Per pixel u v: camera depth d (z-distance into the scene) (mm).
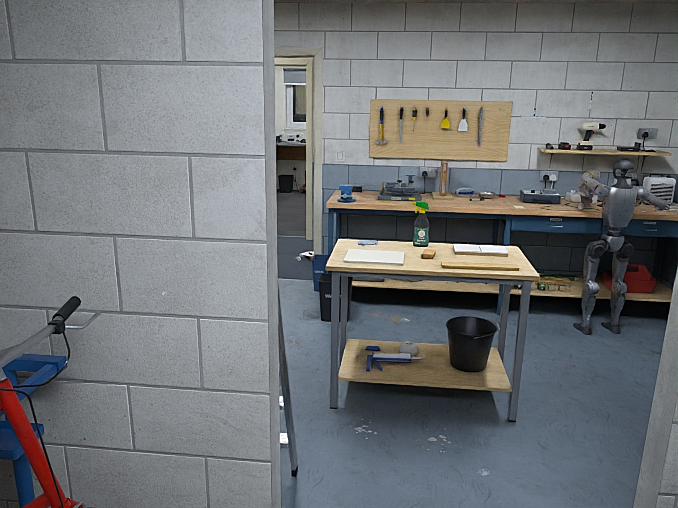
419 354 3525
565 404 3366
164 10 1390
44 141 1512
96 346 1661
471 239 5208
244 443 1695
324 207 5276
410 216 5215
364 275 3052
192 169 1489
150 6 1391
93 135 1493
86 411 1725
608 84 4739
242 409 1665
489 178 5046
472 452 2897
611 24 4617
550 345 4165
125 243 1565
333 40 4878
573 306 4954
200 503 1771
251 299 1569
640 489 1709
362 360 3432
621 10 4583
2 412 1349
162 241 1551
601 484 2673
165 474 1756
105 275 1597
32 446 1316
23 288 1636
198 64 1419
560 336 4326
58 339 1668
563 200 4846
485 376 3261
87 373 1689
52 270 1611
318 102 5018
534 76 4783
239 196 1495
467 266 3002
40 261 1607
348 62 4913
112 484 1787
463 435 3041
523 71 4782
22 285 1634
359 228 5293
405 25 4788
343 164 5155
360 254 3204
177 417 1696
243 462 1714
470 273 2946
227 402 1664
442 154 5009
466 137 4949
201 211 1517
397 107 4944
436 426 3120
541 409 3308
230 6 1371
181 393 1673
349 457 2840
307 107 6647
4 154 1534
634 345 4189
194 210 1518
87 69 1449
